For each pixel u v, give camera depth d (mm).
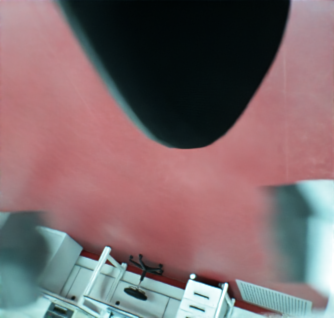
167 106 324
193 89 346
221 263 4094
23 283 82
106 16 251
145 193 3233
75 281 5901
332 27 1327
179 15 299
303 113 1733
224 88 397
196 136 380
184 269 4894
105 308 5227
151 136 370
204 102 370
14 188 4657
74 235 5612
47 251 93
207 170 2504
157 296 5436
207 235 3531
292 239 78
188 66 329
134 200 3471
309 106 1683
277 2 474
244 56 419
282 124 1849
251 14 407
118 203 3702
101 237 5104
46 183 4017
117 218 4124
